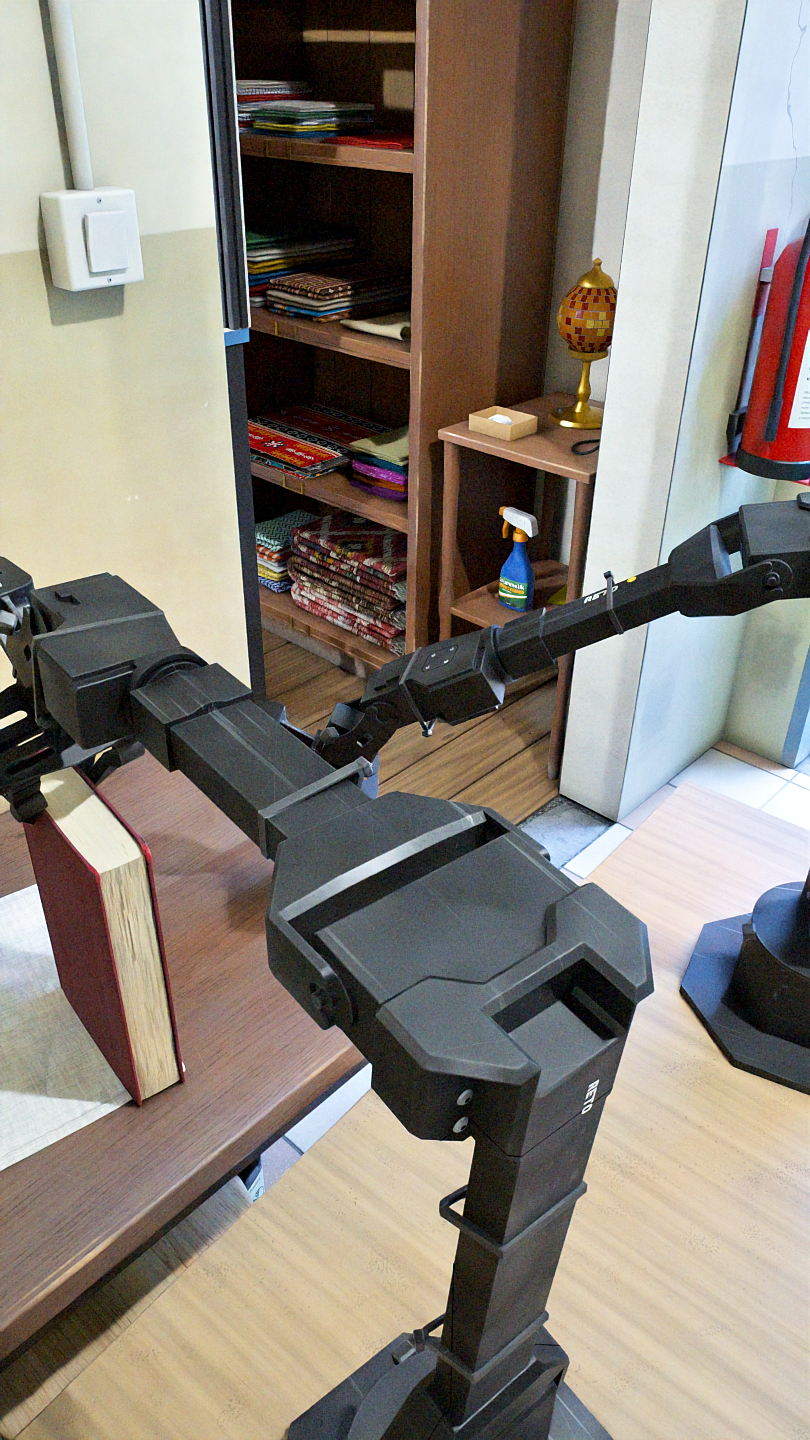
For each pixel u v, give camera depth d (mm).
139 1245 702
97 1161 722
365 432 2747
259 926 916
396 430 2523
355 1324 674
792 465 1823
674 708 2227
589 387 2195
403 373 2737
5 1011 830
